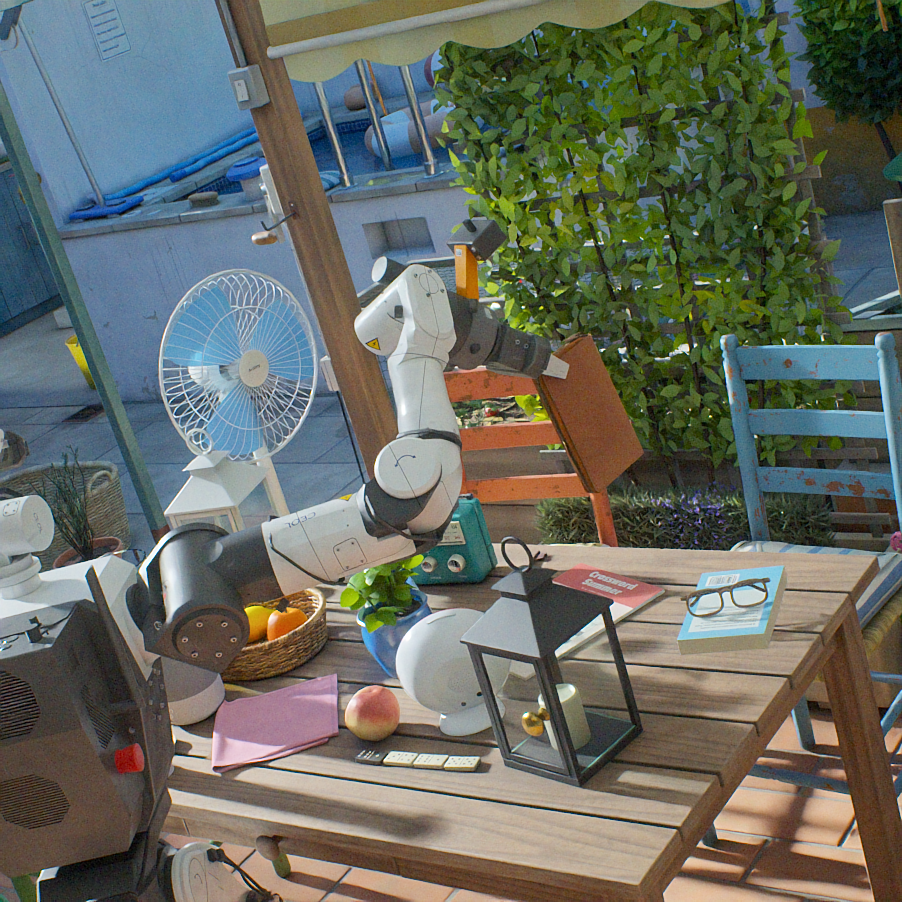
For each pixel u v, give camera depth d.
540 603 2.134
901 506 2.985
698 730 2.208
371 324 2.083
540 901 2.141
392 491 1.900
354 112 7.714
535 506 4.070
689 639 2.387
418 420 1.969
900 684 3.168
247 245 6.423
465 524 2.764
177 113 7.616
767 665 2.310
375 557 1.921
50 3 7.030
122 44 7.346
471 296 2.130
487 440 3.480
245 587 1.908
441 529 1.997
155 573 1.973
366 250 6.098
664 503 3.536
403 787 2.293
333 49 3.605
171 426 6.738
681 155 6.567
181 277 6.711
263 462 3.620
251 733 2.540
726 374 3.140
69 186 7.107
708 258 3.404
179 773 2.498
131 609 1.923
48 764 1.831
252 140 7.694
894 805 2.651
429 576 2.842
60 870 1.977
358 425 4.058
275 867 3.496
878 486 3.020
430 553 2.818
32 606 1.911
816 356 3.014
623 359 4.275
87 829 1.888
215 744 2.522
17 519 1.910
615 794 2.126
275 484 3.643
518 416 4.296
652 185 3.393
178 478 6.106
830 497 3.658
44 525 1.950
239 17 3.680
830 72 6.423
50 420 7.329
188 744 2.576
